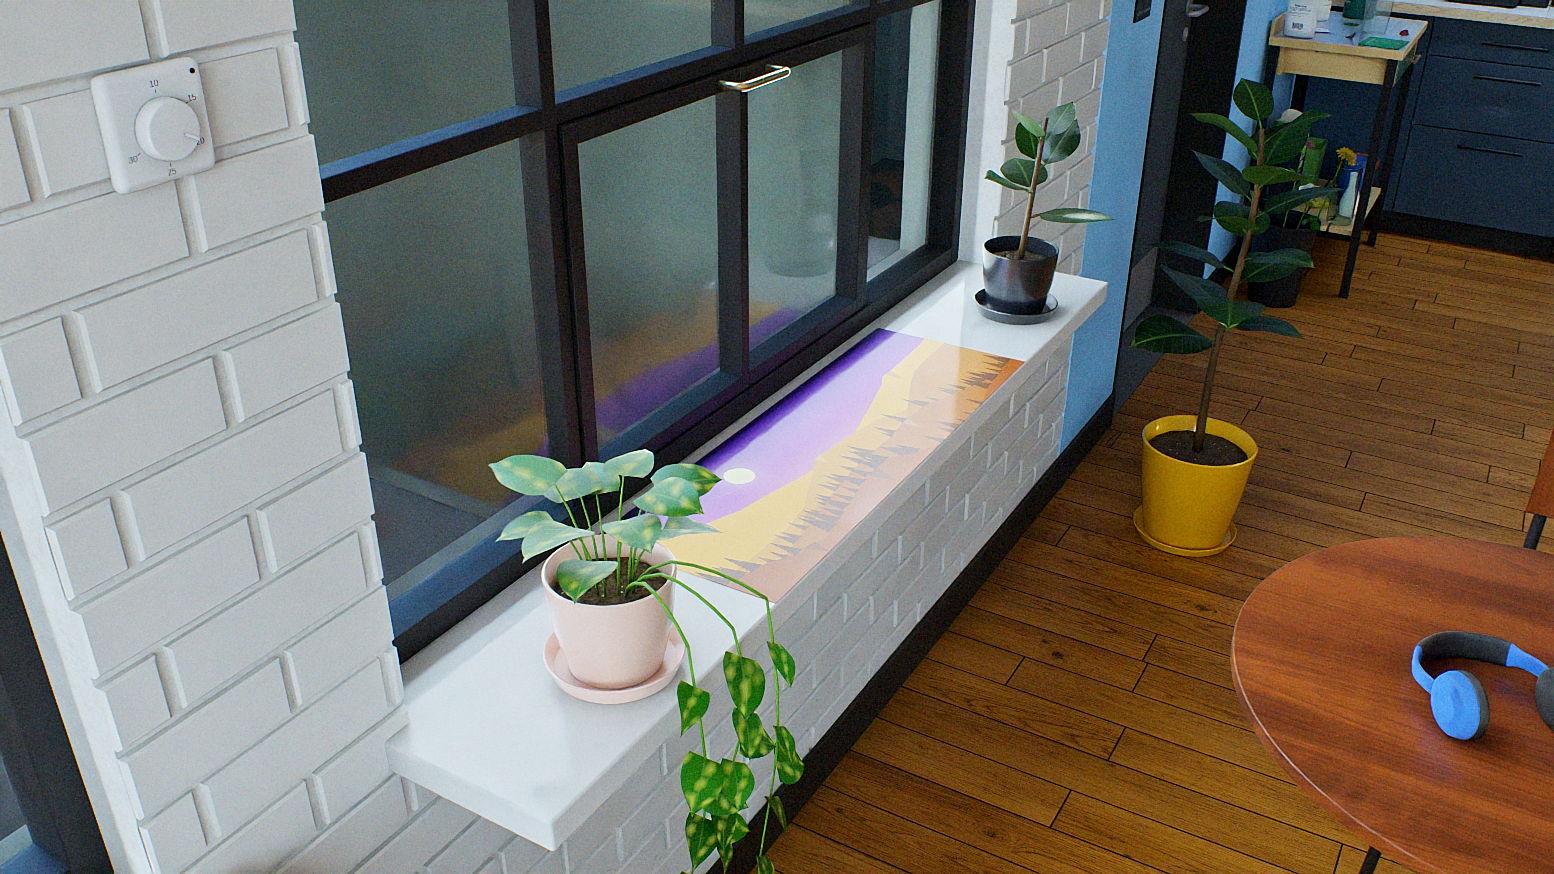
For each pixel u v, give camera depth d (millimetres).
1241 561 3083
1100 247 3202
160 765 1076
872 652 2507
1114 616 2884
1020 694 2642
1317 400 3865
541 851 1634
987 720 2570
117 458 972
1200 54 4102
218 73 966
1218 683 2673
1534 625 1605
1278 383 3970
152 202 945
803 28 1874
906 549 2526
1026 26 2398
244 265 1030
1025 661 2739
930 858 2244
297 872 1256
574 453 1641
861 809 2350
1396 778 1361
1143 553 3113
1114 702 2619
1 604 999
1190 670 2712
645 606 1332
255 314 1051
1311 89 5160
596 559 1397
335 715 1251
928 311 2357
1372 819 1308
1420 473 3468
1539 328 4379
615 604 1353
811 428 1942
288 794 1224
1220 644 2792
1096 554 3109
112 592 999
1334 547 1767
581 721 1351
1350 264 4550
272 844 1217
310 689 1213
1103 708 2602
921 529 2572
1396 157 5098
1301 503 3326
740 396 1962
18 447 911
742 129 1786
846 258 2217
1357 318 4442
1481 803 1327
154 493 1010
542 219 1494
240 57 982
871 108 2125
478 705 1372
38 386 902
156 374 994
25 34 831
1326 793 1342
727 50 1719
